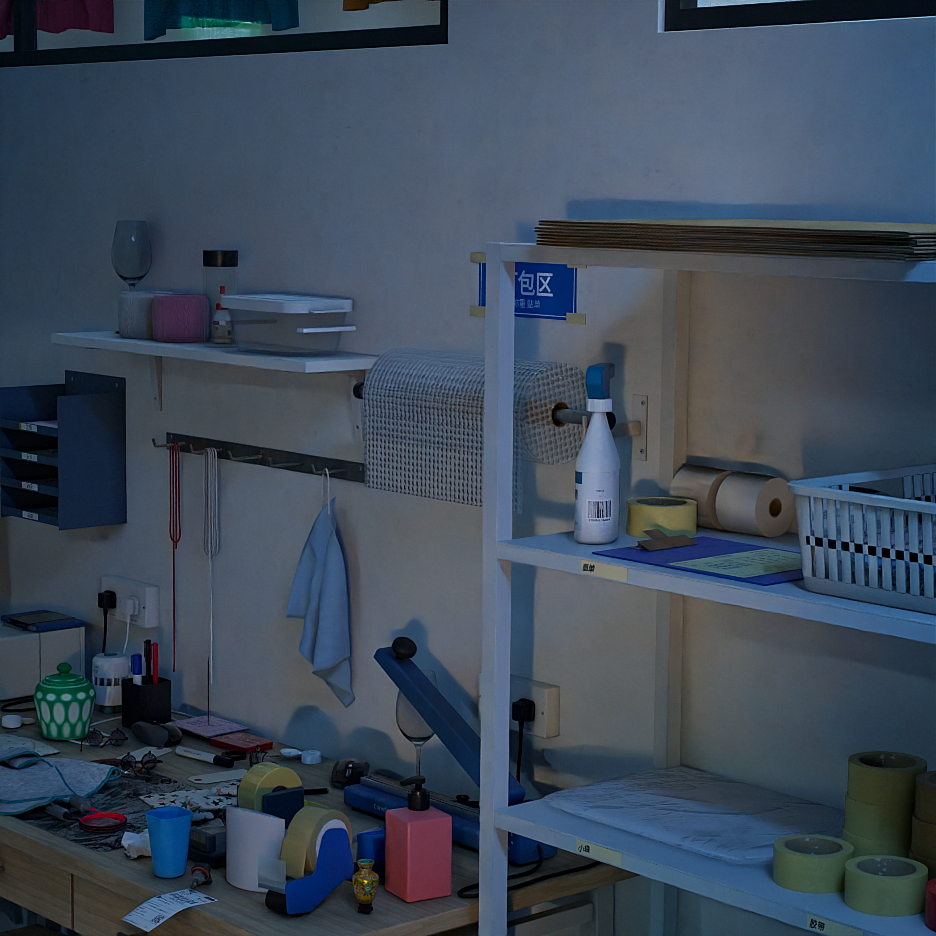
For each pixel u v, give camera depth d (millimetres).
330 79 4152
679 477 3433
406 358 3817
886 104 3216
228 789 3976
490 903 3348
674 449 3509
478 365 3675
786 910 2913
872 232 2690
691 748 3597
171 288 4587
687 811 3264
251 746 4301
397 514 4103
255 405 4403
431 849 3439
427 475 3737
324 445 4249
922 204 3182
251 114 4340
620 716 3712
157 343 4334
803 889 2959
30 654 4727
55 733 4375
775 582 2951
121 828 3791
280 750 4256
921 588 2833
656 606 3561
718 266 2916
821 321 3333
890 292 3235
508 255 3212
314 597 4198
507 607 3305
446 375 3704
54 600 5020
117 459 4744
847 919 2855
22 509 4873
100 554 4864
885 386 3255
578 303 3711
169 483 4646
